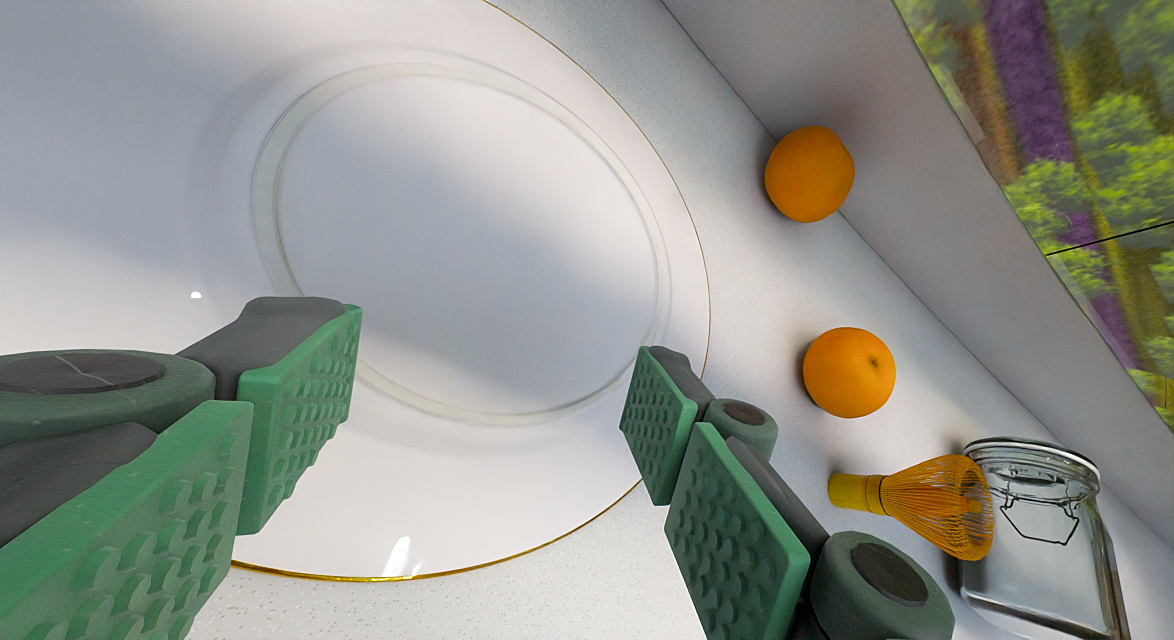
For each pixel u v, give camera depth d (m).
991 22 0.314
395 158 0.194
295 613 0.173
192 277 0.161
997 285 0.504
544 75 0.258
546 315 0.221
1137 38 0.309
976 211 0.430
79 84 0.161
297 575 0.172
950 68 0.340
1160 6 0.295
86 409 0.054
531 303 0.218
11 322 0.148
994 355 0.617
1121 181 0.385
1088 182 0.390
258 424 0.068
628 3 0.325
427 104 0.206
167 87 0.169
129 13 0.172
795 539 0.064
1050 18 0.307
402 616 0.190
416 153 0.200
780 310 0.378
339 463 0.175
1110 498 0.884
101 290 0.154
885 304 0.499
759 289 0.365
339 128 0.185
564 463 0.224
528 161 0.230
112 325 0.154
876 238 0.485
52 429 0.053
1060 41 0.316
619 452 0.247
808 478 0.363
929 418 0.515
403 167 0.195
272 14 0.190
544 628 0.220
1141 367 0.575
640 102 0.316
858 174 0.424
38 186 0.153
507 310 0.210
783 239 0.398
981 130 0.371
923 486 0.309
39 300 0.150
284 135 0.173
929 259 0.494
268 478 0.071
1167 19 0.300
